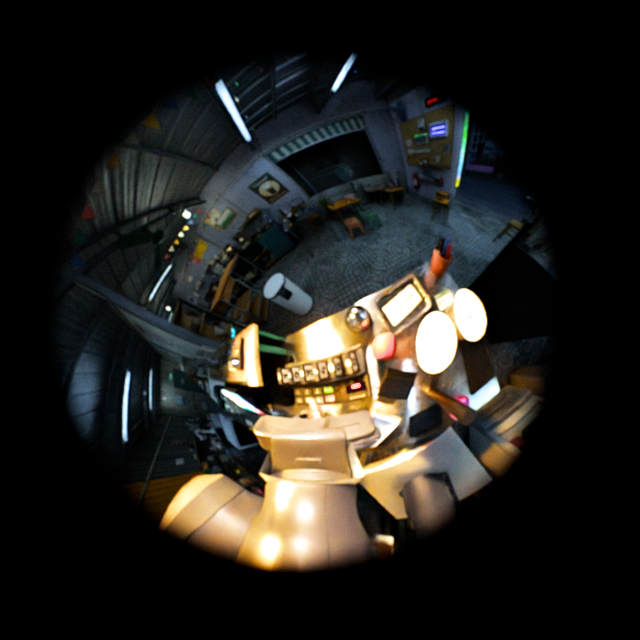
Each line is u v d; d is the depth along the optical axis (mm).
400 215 1092
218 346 831
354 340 326
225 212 1485
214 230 1755
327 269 1718
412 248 928
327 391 281
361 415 122
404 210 1025
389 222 1242
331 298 1514
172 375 1759
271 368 470
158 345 658
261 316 2162
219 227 1756
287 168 1239
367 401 223
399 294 273
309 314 1628
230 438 530
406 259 986
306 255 2140
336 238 1850
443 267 129
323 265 1794
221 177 655
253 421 406
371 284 1242
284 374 312
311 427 118
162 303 1689
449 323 69
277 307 2072
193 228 1354
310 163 1128
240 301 2036
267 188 1330
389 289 294
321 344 385
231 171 634
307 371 279
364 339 309
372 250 1350
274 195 1536
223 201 1218
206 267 2541
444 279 154
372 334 299
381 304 306
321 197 1716
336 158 899
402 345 229
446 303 144
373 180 1032
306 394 311
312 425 124
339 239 1798
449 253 86
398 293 277
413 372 172
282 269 2433
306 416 174
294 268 2196
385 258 1197
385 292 301
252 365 313
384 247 1236
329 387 284
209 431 883
